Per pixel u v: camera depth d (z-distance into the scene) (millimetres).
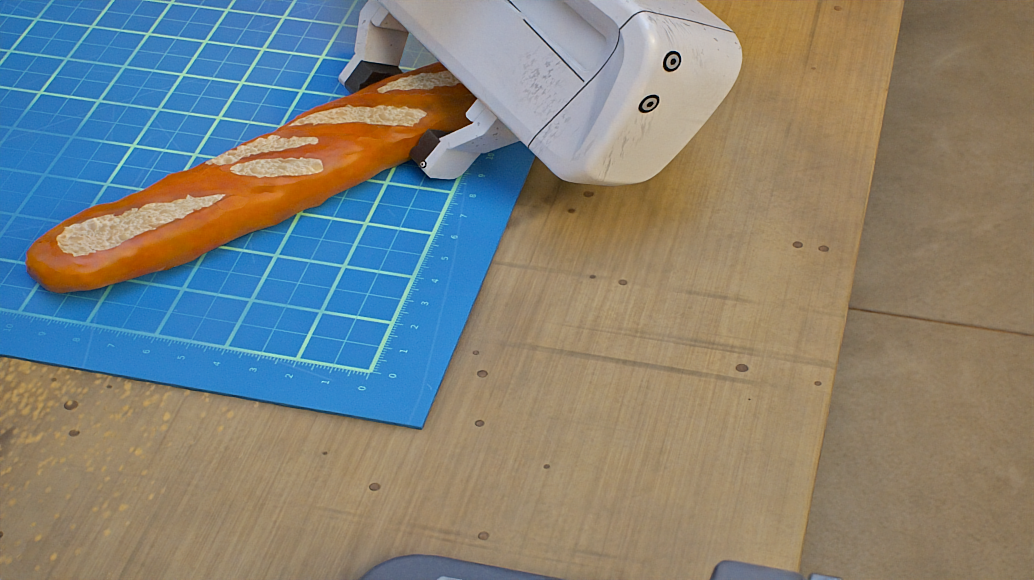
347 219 521
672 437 458
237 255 510
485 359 481
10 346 483
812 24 599
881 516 1390
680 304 496
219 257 509
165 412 467
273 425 463
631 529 436
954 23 1901
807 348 482
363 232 517
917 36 1883
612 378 475
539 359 480
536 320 492
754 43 591
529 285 503
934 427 1460
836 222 522
